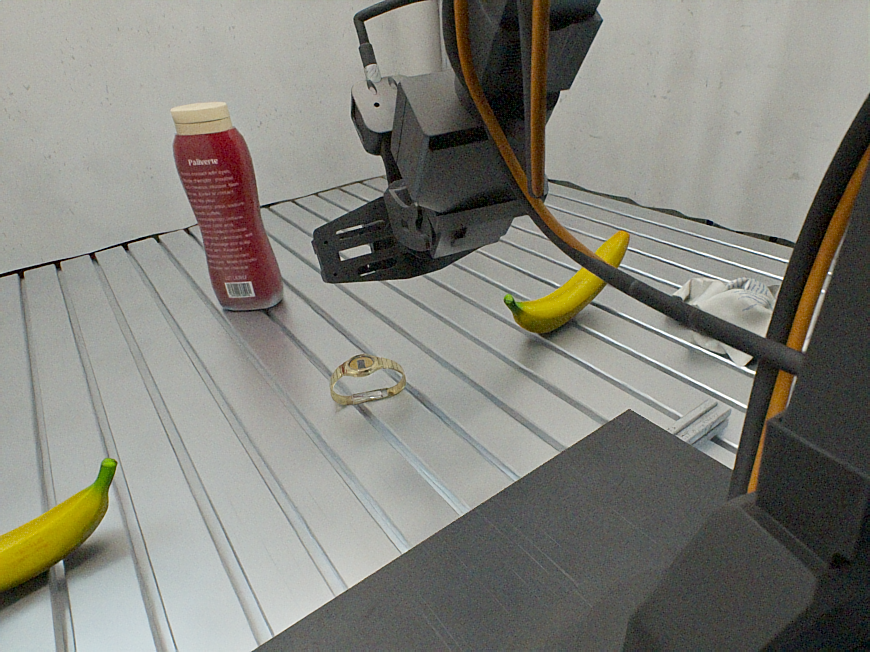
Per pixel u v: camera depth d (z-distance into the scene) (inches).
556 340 23.72
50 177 34.25
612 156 37.65
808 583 4.82
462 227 11.79
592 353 22.70
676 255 29.88
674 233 32.39
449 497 17.32
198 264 33.91
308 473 18.15
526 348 23.38
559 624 11.85
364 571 14.89
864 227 3.88
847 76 25.62
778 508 5.21
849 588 4.82
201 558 15.64
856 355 4.16
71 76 33.20
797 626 4.81
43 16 31.43
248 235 26.15
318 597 14.34
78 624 14.21
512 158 9.37
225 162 24.24
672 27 30.99
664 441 16.71
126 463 19.22
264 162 41.79
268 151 41.60
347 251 33.85
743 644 5.03
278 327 27.47
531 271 29.57
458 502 16.87
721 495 14.85
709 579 5.44
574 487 15.46
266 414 20.94
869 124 6.24
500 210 11.51
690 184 33.62
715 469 15.63
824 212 6.80
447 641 12.08
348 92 43.31
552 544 13.96
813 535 4.93
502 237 33.86
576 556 13.61
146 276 33.58
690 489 15.10
